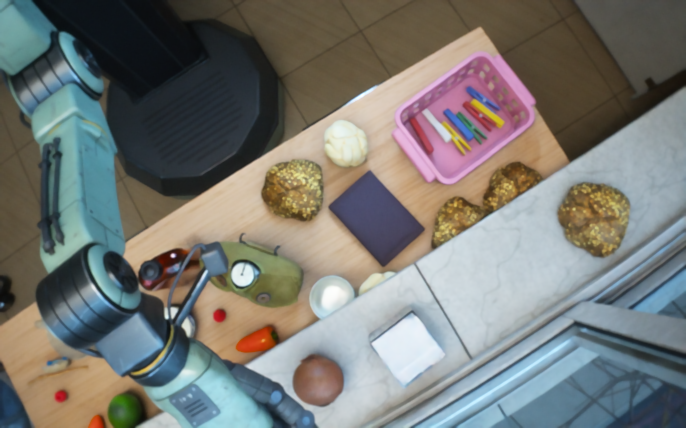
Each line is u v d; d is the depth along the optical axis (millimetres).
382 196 952
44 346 981
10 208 1849
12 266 1828
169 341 452
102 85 645
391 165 973
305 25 1841
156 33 1302
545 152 958
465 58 983
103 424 960
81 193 467
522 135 963
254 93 1560
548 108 1764
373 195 953
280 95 1707
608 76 1761
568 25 1787
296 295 813
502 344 766
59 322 391
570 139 1750
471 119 968
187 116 1564
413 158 894
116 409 883
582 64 1770
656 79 1523
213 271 459
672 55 1389
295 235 971
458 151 964
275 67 1833
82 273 391
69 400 968
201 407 470
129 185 1826
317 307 943
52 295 393
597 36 1773
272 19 1850
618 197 763
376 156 976
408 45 1812
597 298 762
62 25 1055
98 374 970
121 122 1577
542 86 1772
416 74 985
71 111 554
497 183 939
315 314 956
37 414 970
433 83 901
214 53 1579
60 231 436
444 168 963
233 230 979
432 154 966
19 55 555
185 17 1872
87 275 390
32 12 563
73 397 968
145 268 765
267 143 1629
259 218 978
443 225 925
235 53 1575
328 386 728
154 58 1404
